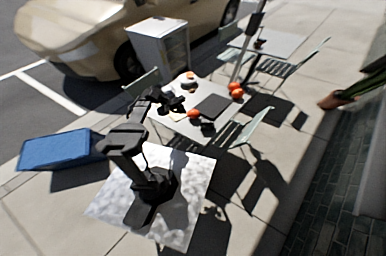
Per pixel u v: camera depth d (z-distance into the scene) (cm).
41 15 150.7
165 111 50.0
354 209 80.9
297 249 91.7
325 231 85.7
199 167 64.8
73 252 104.3
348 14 322.8
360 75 204.4
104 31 133.6
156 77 108.5
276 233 106.8
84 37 129.8
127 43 163.2
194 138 77.5
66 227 113.0
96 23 129.3
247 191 123.6
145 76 99.6
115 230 110.9
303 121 162.9
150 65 169.4
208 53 249.3
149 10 150.2
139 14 145.7
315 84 196.7
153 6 151.1
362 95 157.8
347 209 84.6
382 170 90.3
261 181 127.9
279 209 115.4
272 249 101.8
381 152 97.0
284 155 140.8
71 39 130.6
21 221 116.3
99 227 112.3
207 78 211.1
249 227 109.4
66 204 122.3
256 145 147.8
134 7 141.0
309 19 314.5
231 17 275.2
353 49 242.4
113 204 57.4
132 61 177.3
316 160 137.1
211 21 234.6
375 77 120.6
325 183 111.7
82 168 139.8
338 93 156.2
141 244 105.7
